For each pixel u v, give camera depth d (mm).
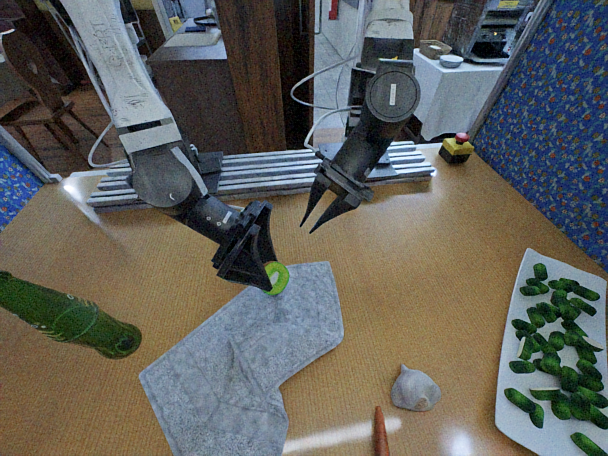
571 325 420
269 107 1609
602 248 518
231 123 1732
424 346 414
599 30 483
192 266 514
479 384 378
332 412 353
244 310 445
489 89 1917
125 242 554
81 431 336
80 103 3101
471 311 456
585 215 540
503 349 398
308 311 448
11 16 2801
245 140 1847
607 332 433
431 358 402
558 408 342
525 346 387
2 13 2773
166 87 1502
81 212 615
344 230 585
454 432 340
